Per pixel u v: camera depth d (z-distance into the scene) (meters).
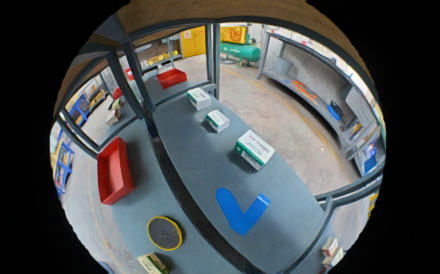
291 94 1.179
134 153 0.433
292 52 0.922
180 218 0.301
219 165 0.414
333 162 0.613
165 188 0.358
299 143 0.731
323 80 0.784
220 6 0.113
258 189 0.361
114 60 0.188
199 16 0.224
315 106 0.812
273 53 1.219
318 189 0.509
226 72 1.422
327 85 0.766
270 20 0.150
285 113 0.923
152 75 1.035
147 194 0.337
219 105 0.607
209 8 0.130
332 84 0.669
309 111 1.001
